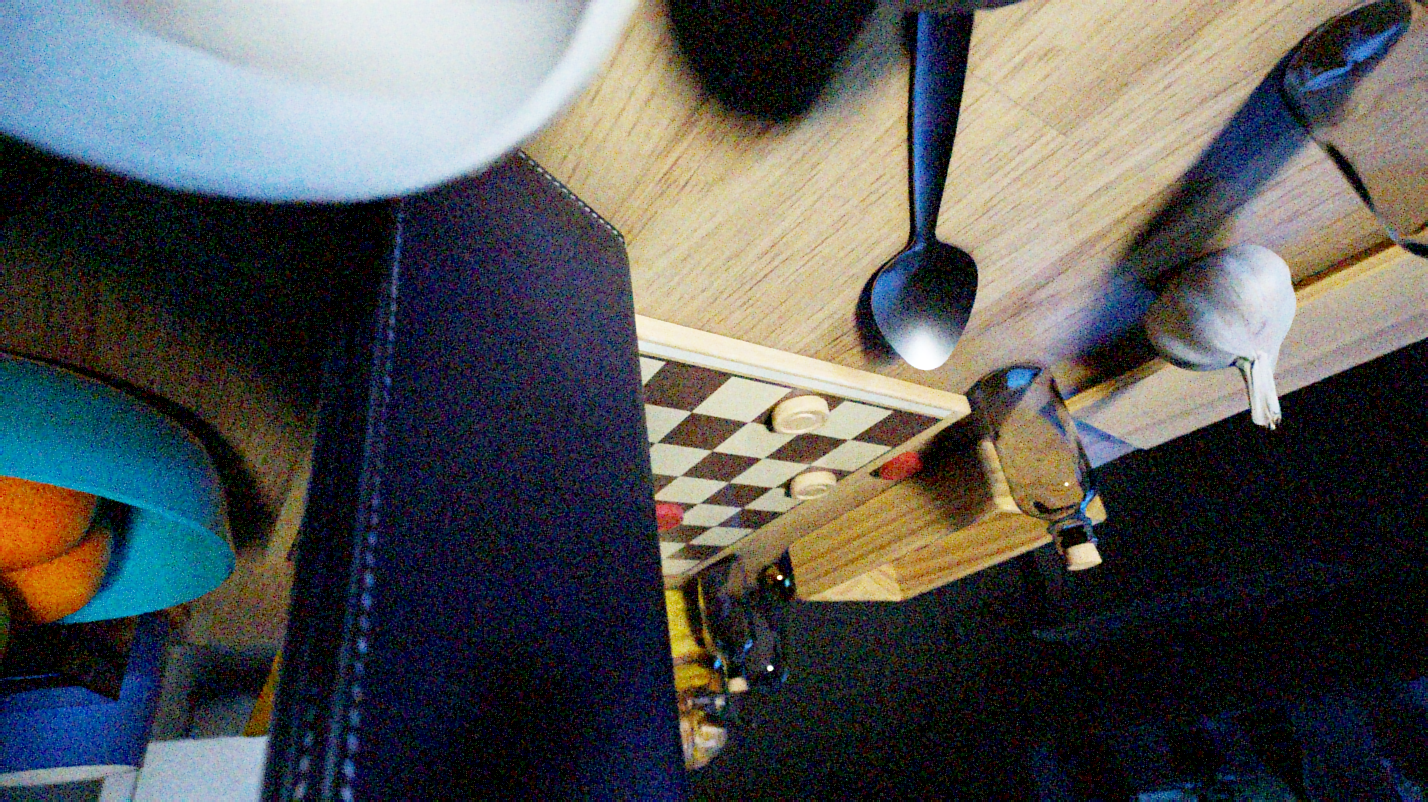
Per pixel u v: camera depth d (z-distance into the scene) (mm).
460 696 122
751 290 287
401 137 94
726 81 202
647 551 186
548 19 88
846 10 189
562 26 84
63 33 84
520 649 137
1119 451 512
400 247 153
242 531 415
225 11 101
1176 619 1434
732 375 320
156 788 755
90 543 283
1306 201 289
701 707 599
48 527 233
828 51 199
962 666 1888
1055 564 1658
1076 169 254
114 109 85
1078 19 201
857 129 224
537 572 149
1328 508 1275
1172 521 1479
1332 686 1292
